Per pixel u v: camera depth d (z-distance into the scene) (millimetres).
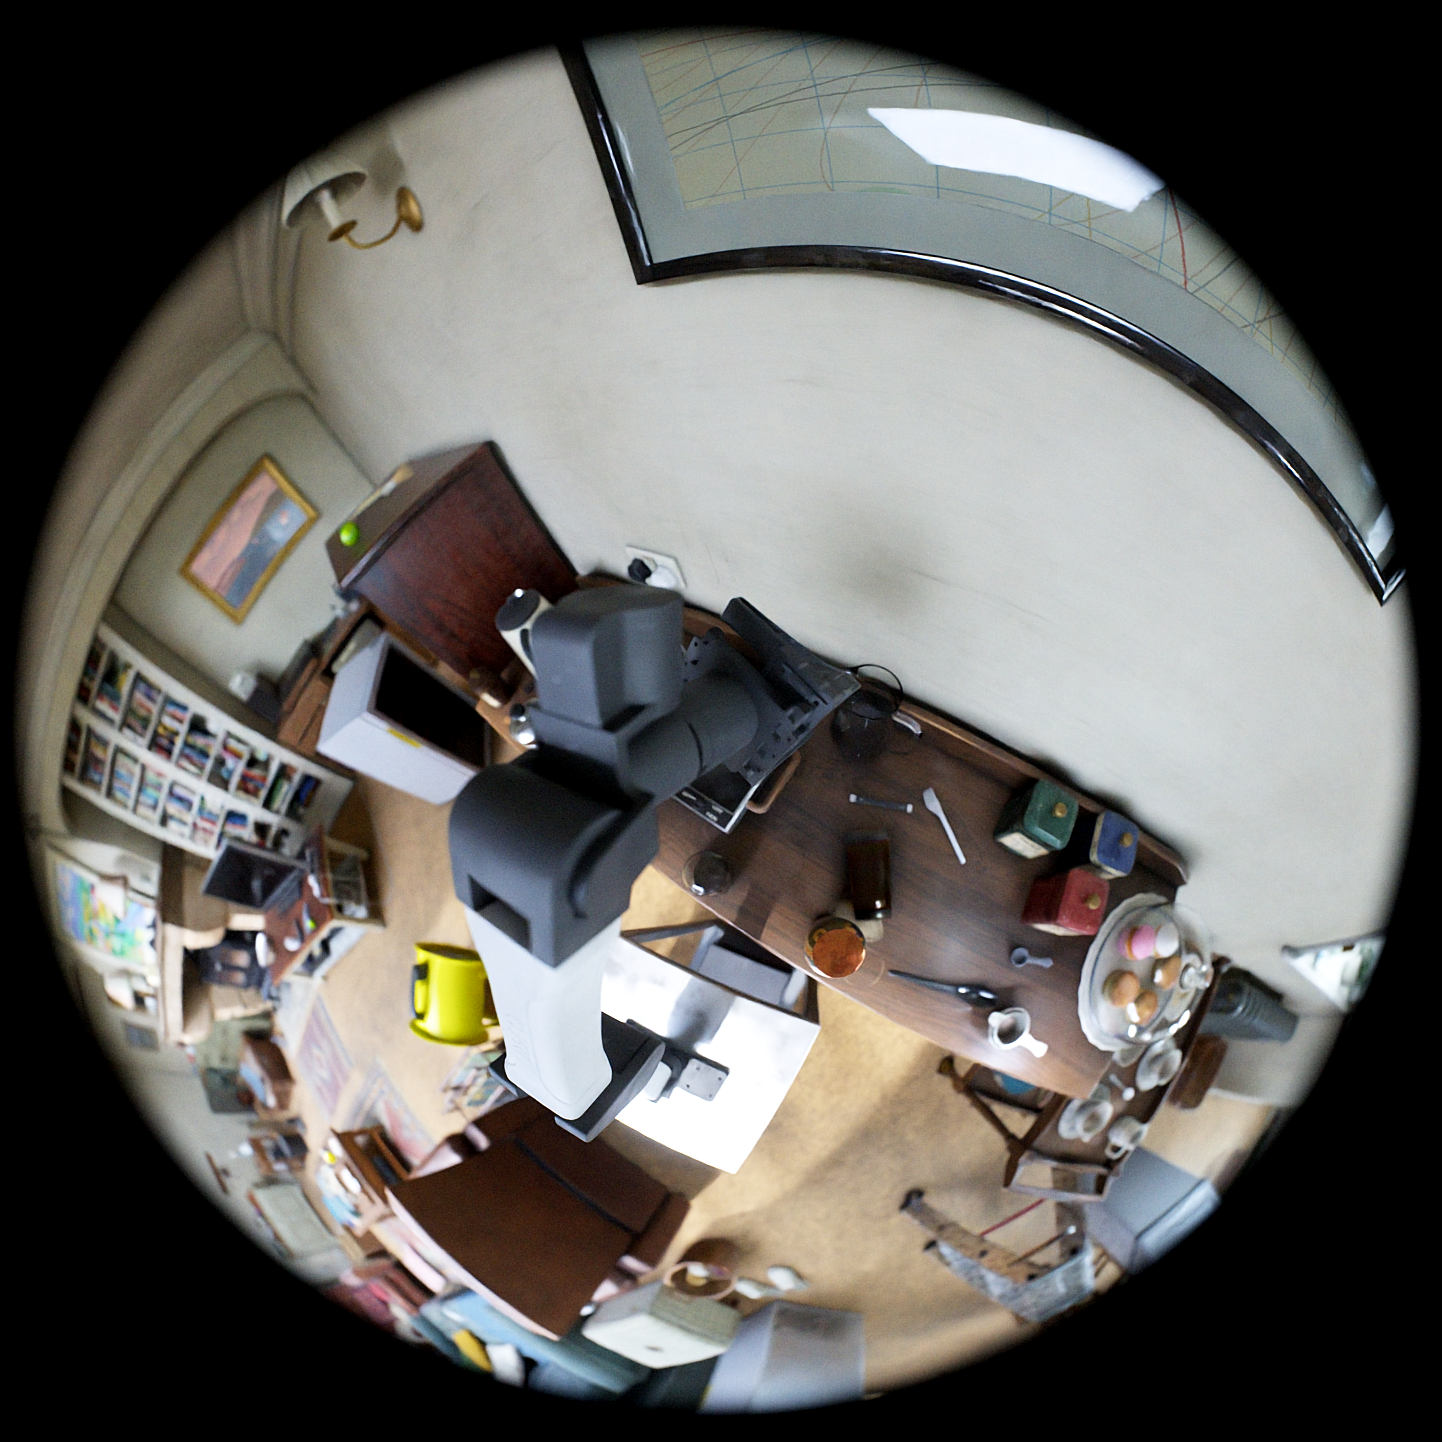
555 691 156
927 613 475
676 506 597
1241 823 223
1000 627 406
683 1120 431
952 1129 764
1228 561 123
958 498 312
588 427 518
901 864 586
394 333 406
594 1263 314
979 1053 397
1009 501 274
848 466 363
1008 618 386
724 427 404
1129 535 201
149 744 678
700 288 237
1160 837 401
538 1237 341
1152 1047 305
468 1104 914
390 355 486
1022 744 540
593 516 769
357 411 864
